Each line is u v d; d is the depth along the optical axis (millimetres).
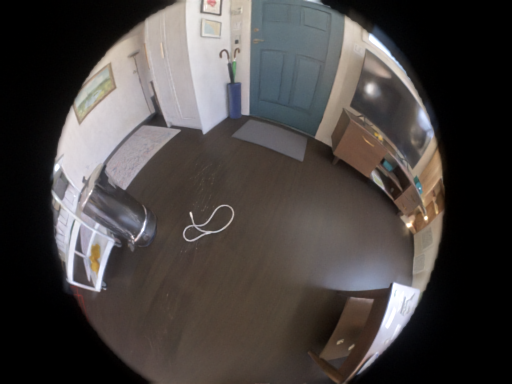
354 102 533
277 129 1223
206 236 664
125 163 1030
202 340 352
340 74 488
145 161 1001
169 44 318
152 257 569
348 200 794
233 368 246
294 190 827
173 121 1206
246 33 484
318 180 881
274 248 638
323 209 755
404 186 463
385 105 307
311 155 1031
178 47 371
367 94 387
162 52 375
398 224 636
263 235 675
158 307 413
